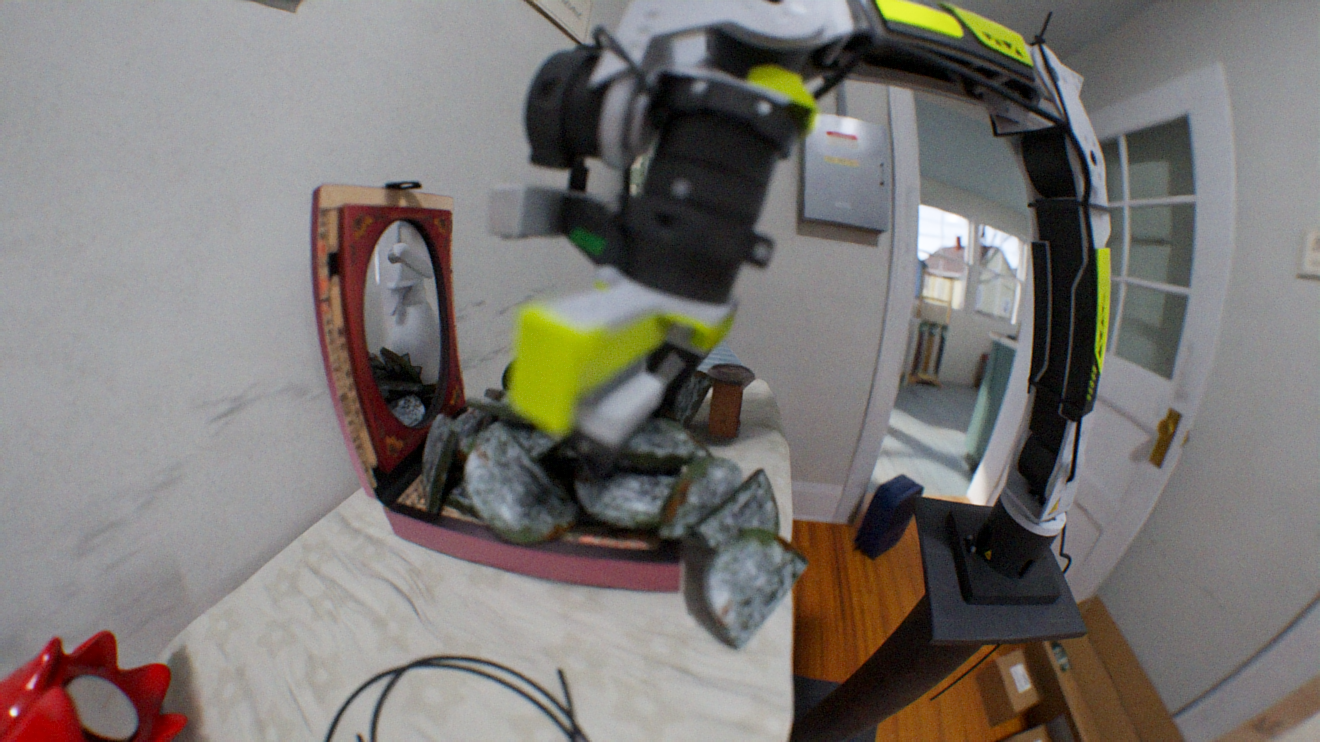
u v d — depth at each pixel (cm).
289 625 6.8
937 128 160.9
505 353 51.6
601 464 16.4
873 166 87.4
